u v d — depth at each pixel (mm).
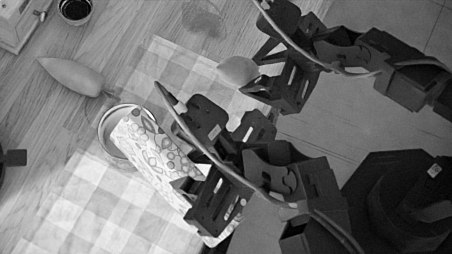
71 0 1447
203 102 954
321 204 891
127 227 1293
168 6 1470
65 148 1349
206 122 946
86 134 1359
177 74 1410
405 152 1464
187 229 1293
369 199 1405
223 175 993
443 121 1502
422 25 2507
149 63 1418
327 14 2518
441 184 1275
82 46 1431
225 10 1468
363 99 1518
